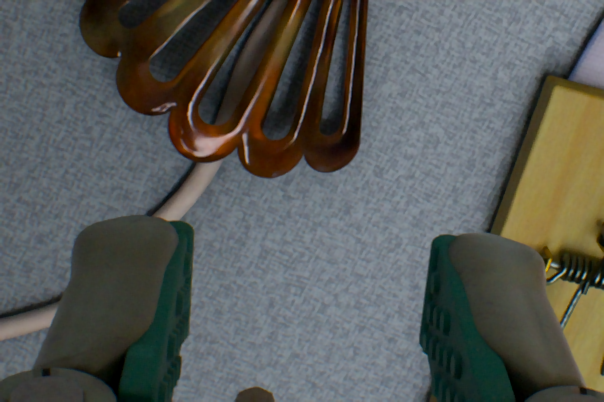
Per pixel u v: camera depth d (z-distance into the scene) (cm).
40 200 29.8
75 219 30.0
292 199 30.7
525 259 14.8
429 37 30.0
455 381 13.6
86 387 11.6
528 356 13.0
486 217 31.5
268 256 31.0
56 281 30.4
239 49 29.4
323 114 30.2
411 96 30.4
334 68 29.9
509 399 12.4
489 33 30.2
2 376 30.9
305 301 31.5
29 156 29.4
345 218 31.0
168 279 13.7
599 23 30.5
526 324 13.6
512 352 13.0
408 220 31.3
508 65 30.5
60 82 29.1
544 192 30.2
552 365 13.0
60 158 29.6
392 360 32.3
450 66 30.3
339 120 30.3
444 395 13.9
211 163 29.6
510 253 14.9
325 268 31.3
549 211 30.4
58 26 28.7
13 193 29.6
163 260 14.0
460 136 30.8
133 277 13.5
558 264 30.4
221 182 30.3
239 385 31.9
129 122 29.6
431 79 30.3
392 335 32.1
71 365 12.0
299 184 30.6
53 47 28.8
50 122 29.3
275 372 31.9
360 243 31.3
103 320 12.7
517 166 30.6
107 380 12.2
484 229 31.6
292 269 31.2
